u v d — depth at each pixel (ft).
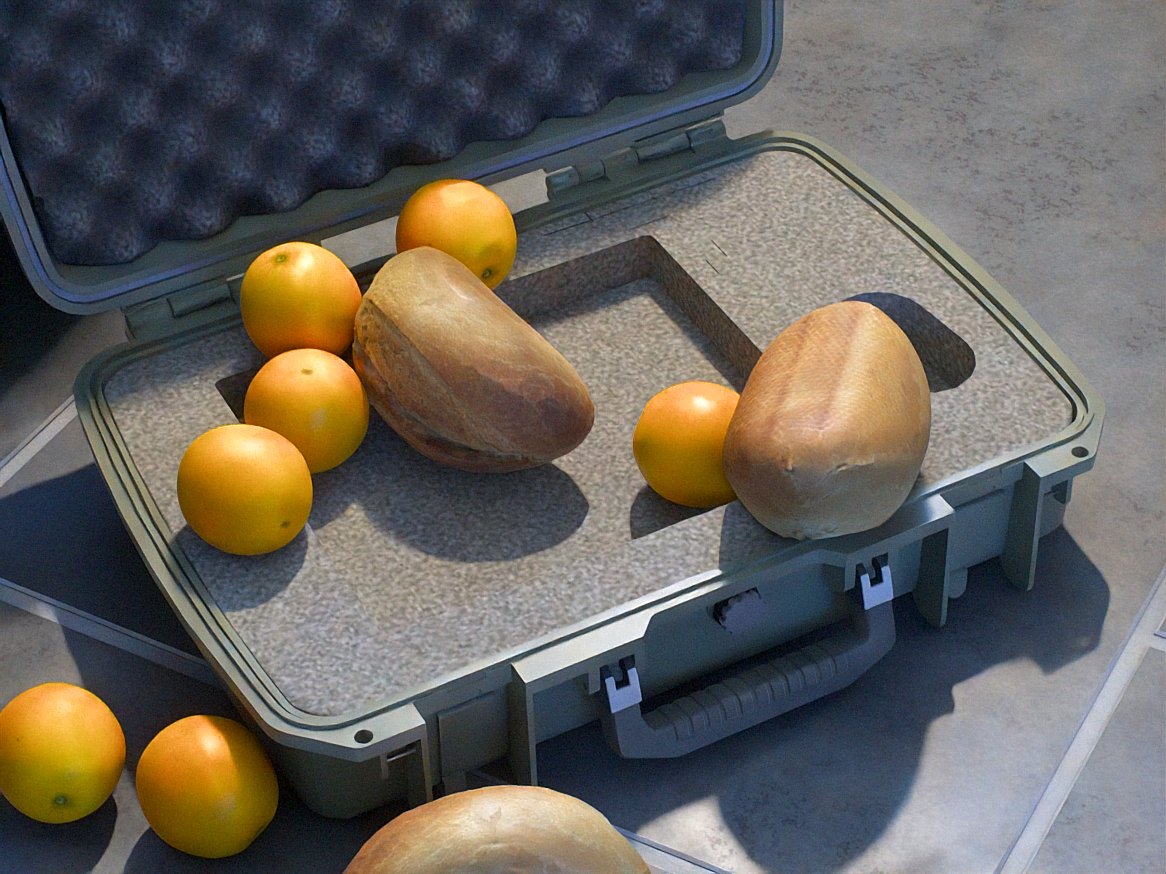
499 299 4.529
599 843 3.842
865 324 4.347
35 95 4.604
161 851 4.201
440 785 4.241
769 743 4.339
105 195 4.725
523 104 5.009
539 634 4.157
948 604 4.571
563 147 5.043
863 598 4.317
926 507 4.346
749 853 4.164
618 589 4.229
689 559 4.277
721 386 4.461
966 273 4.817
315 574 4.276
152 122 4.675
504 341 4.409
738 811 4.230
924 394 4.304
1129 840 4.159
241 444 4.227
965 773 4.277
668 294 4.967
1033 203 5.451
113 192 4.726
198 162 4.767
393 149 4.952
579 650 4.120
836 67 5.858
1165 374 5.023
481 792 3.870
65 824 4.250
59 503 4.836
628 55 5.046
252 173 4.792
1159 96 5.735
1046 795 4.247
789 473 4.067
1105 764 4.281
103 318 5.251
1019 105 5.724
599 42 5.030
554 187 5.045
